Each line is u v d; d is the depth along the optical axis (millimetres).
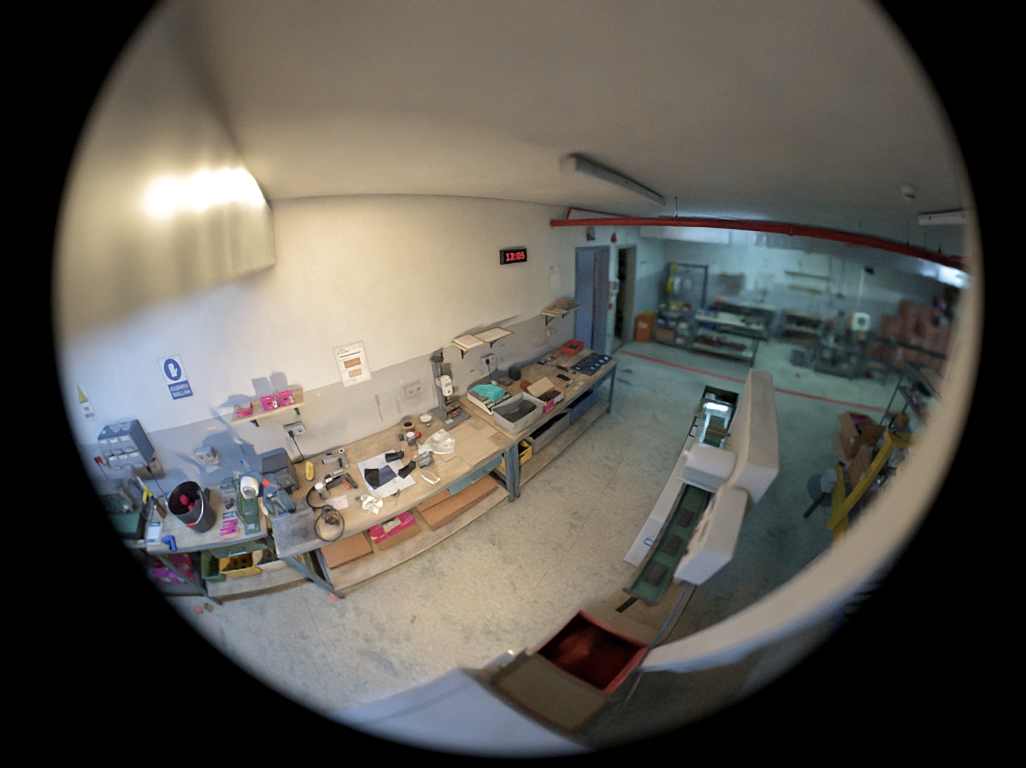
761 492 646
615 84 454
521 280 2747
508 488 1910
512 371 2668
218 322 935
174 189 123
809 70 170
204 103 139
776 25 127
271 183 832
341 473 1313
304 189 1092
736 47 222
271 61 206
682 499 1088
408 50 315
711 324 5701
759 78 274
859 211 820
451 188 1724
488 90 501
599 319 4438
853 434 831
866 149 250
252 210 591
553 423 2784
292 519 828
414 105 531
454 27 276
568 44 330
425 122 643
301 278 1327
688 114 531
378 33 251
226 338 978
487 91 506
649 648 350
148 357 514
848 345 2430
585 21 264
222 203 307
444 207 2000
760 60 224
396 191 1614
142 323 70
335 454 1432
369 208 1584
